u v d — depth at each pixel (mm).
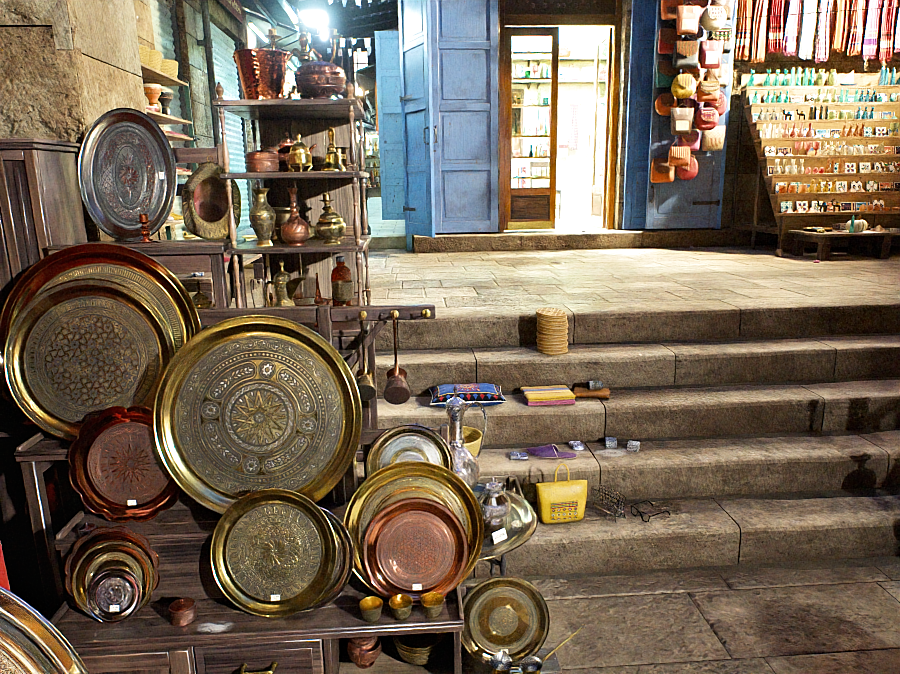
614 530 2993
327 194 2333
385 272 5953
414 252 7480
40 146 2018
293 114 2237
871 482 3335
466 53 7211
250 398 1935
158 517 1962
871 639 2538
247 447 1937
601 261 6480
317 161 2447
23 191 2031
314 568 1828
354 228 2085
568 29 9972
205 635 1728
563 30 9971
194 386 1924
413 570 1866
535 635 2153
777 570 2993
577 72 9979
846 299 4284
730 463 3262
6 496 2365
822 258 6247
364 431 1974
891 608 2718
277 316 2067
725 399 3566
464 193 7556
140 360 2027
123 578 1818
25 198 2036
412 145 7223
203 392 1926
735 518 3078
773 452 3338
